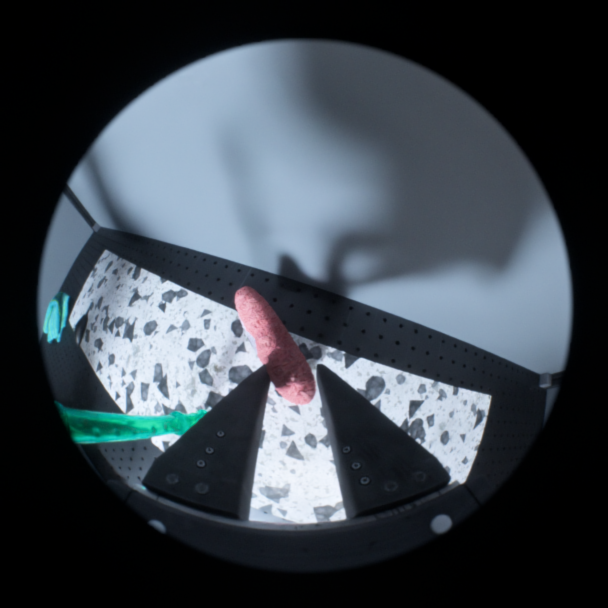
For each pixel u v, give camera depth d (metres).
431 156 0.079
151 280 0.296
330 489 0.167
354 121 0.080
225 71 0.053
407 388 0.218
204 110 0.085
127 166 0.149
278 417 0.210
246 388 0.100
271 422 0.207
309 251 0.216
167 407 0.208
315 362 0.237
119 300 0.281
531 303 0.111
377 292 0.234
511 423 0.165
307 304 0.272
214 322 0.261
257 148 0.118
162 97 0.064
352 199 0.137
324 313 0.266
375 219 0.145
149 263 0.317
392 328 0.255
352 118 0.078
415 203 0.115
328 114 0.080
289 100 0.076
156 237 0.334
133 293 0.286
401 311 0.248
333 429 0.073
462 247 0.123
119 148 0.115
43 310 0.245
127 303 0.278
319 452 0.190
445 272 0.156
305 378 0.112
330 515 0.147
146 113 0.077
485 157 0.055
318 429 0.203
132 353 0.238
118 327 0.257
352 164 0.110
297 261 0.243
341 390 0.101
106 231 0.404
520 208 0.062
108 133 0.086
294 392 0.110
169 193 0.194
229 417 0.074
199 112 0.087
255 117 0.092
